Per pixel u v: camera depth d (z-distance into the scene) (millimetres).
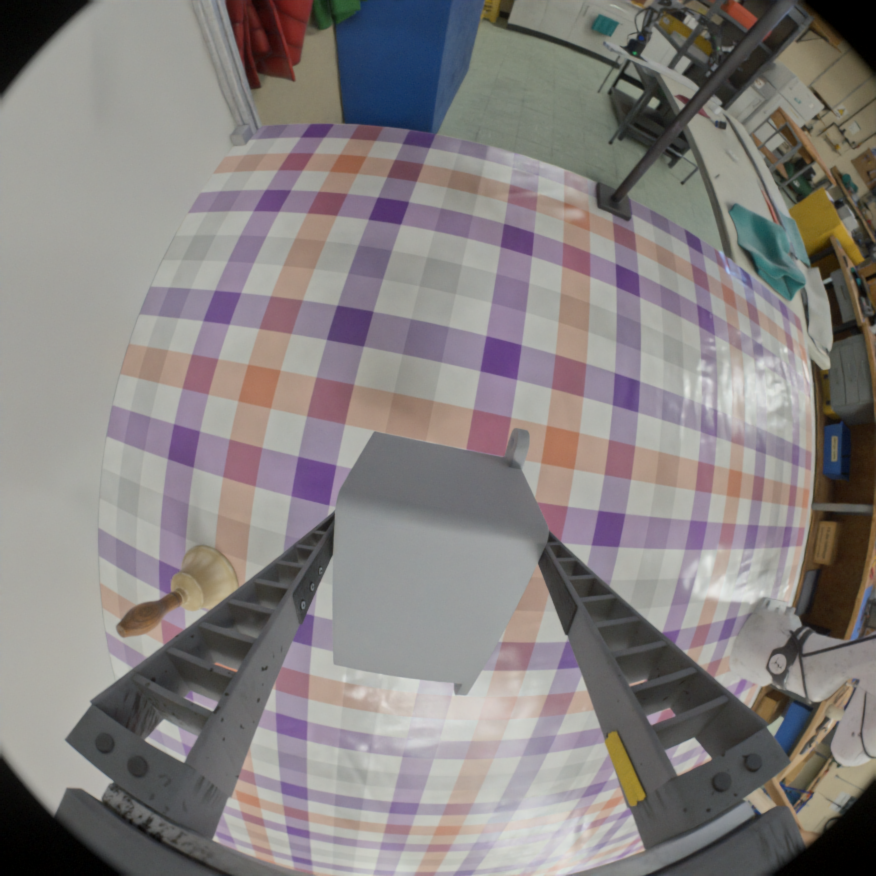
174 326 323
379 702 309
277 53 409
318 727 293
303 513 326
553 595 100
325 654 310
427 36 707
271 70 470
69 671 157
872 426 1114
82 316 215
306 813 258
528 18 1565
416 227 377
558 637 346
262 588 82
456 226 384
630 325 402
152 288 322
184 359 322
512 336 376
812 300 708
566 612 88
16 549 129
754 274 678
